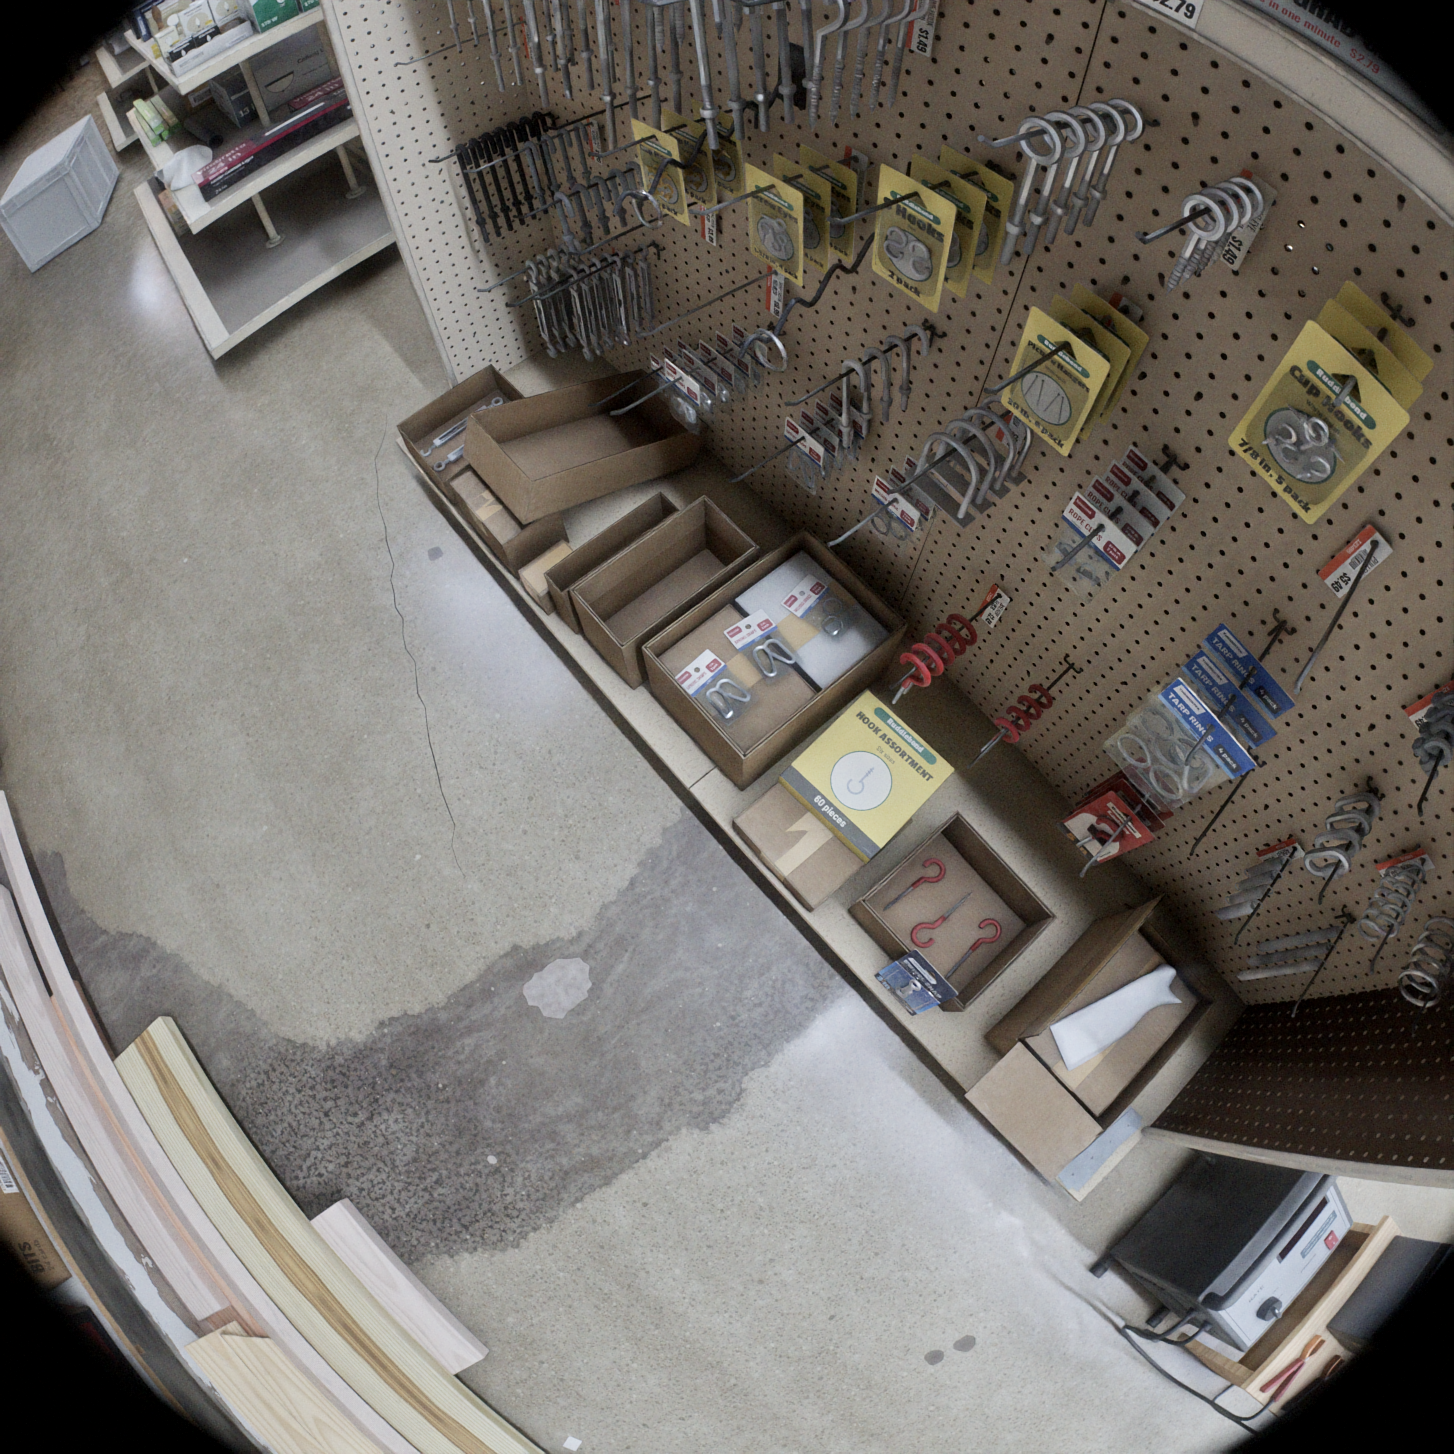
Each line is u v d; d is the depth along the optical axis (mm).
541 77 732
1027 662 1072
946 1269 1046
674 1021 1210
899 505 875
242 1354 829
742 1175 1118
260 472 1597
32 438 1703
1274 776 769
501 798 1338
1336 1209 779
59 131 2873
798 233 672
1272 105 329
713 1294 1038
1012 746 1247
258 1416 757
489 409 1230
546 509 1232
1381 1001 737
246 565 1508
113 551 1534
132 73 1963
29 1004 1078
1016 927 1141
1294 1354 680
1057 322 531
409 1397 869
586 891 1284
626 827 1323
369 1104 1141
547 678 1416
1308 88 208
